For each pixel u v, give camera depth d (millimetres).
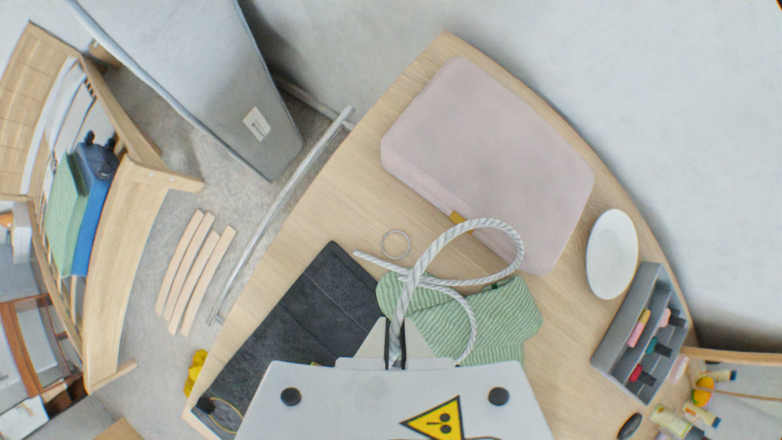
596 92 184
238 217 978
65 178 393
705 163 109
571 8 125
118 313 712
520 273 236
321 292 230
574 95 212
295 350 229
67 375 568
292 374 64
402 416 52
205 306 970
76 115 656
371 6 282
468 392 57
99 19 93
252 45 392
